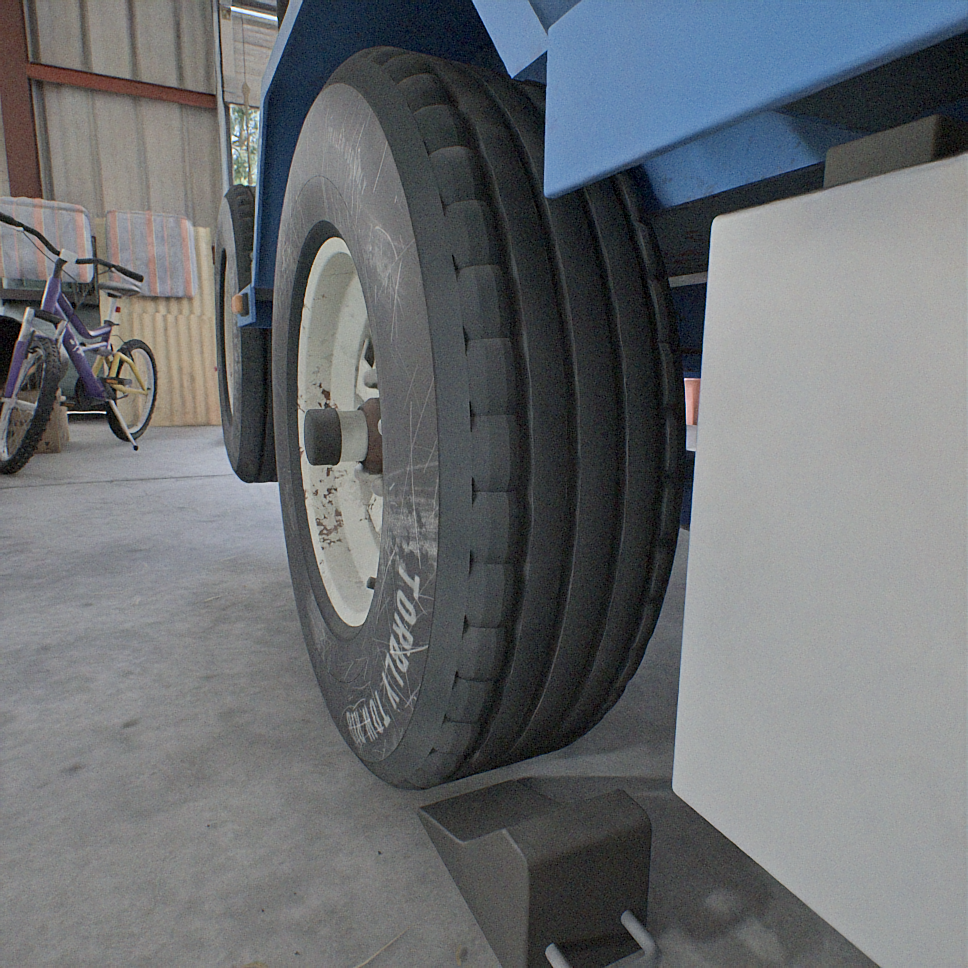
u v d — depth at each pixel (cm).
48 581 119.7
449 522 37.3
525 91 47.1
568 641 41.5
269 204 89.3
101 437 338.1
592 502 38.6
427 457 37.9
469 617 38.2
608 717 76.0
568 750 69.4
